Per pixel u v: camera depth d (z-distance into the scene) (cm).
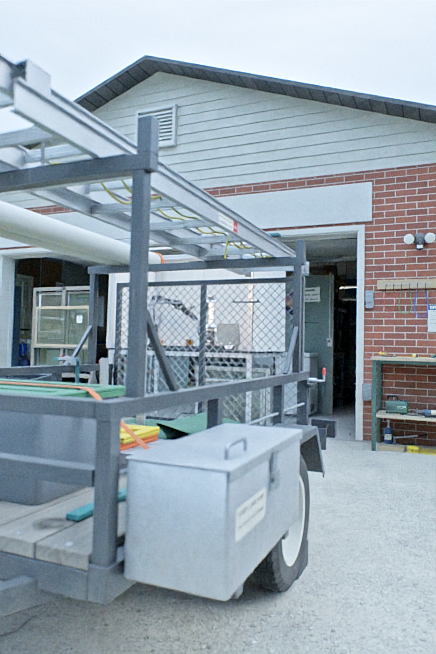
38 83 109.0
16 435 145.2
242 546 112.1
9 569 119.9
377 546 240.0
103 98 652.3
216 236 235.3
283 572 181.9
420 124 511.2
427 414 466.9
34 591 116.1
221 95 599.0
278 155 567.9
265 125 575.9
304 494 212.6
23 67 109.1
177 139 619.4
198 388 152.8
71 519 132.5
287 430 156.1
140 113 637.8
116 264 307.6
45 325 950.2
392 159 520.3
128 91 651.3
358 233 527.8
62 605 179.8
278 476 131.2
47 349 926.7
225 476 105.4
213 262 280.8
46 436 144.6
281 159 566.5
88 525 129.6
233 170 588.4
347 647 158.3
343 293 1285.3
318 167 549.9
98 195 188.8
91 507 138.5
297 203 554.0
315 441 221.8
